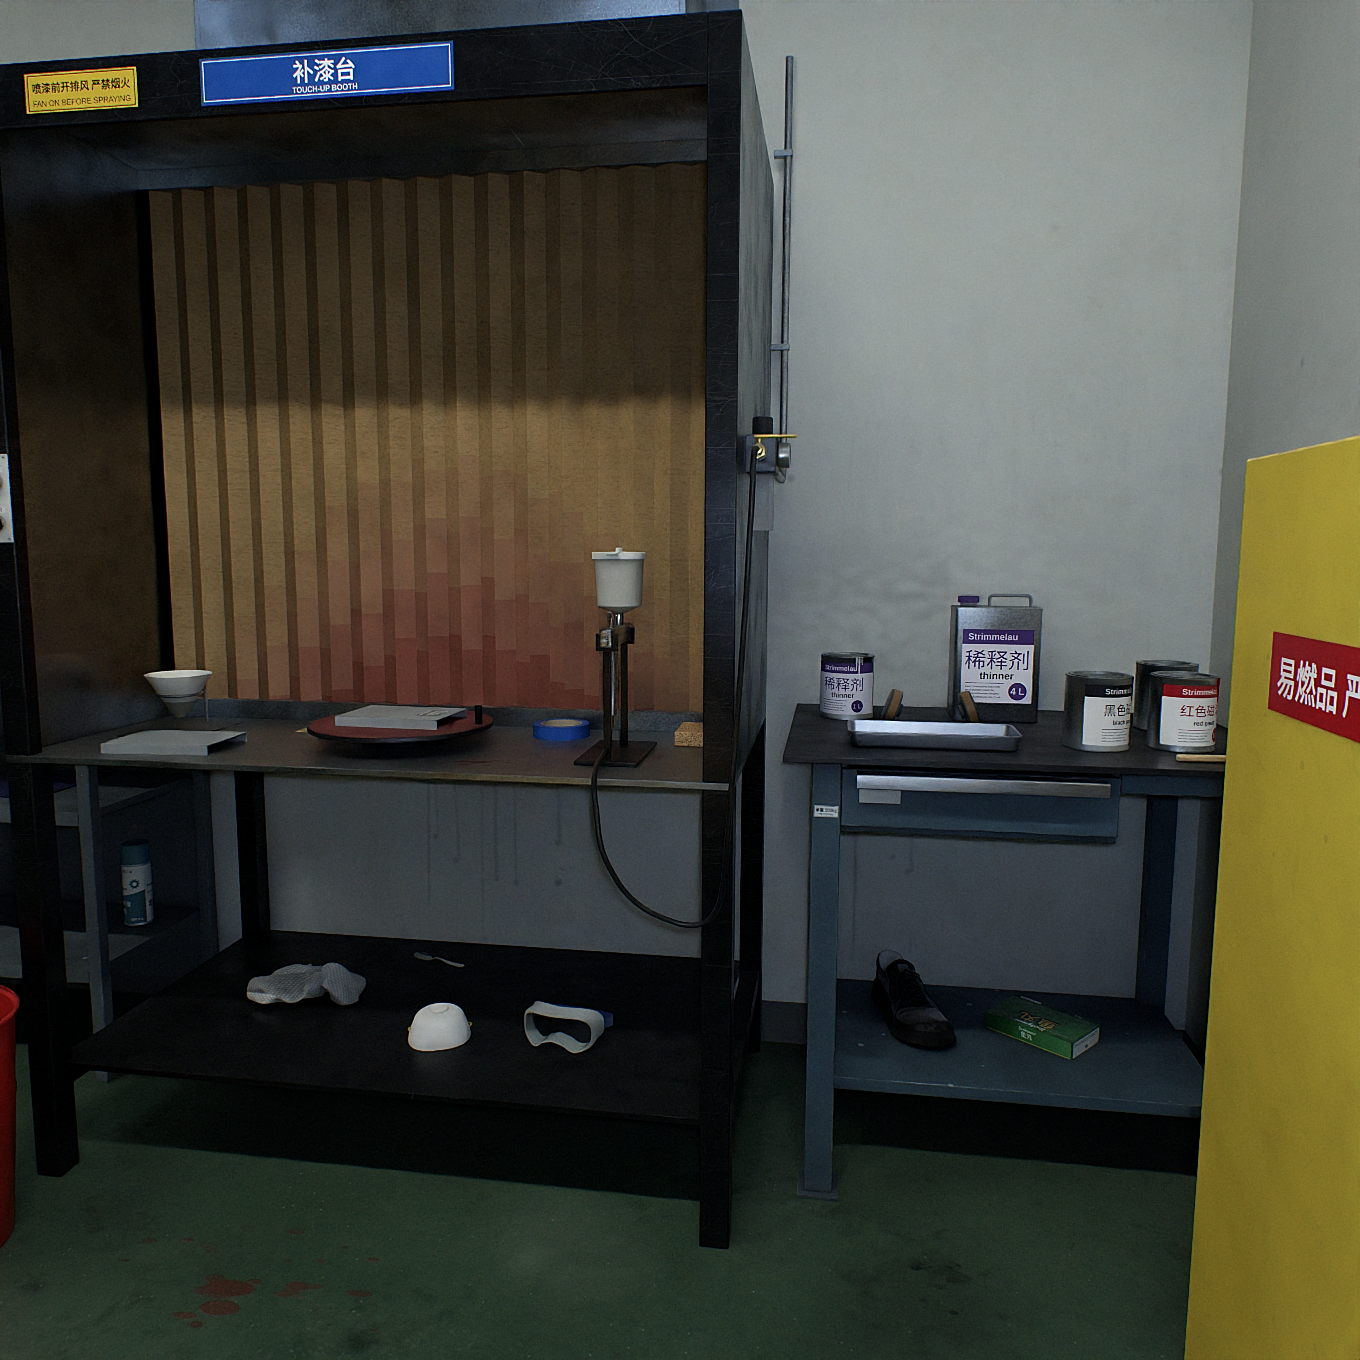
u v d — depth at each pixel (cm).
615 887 246.6
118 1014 257.2
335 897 258.3
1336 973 67.9
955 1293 162.2
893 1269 167.5
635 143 195.1
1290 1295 73.5
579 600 209.6
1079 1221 179.7
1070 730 182.1
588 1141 203.2
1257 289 199.1
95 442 200.5
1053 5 209.9
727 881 164.4
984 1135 205.9
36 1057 188.4
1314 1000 70.9
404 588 214.4
